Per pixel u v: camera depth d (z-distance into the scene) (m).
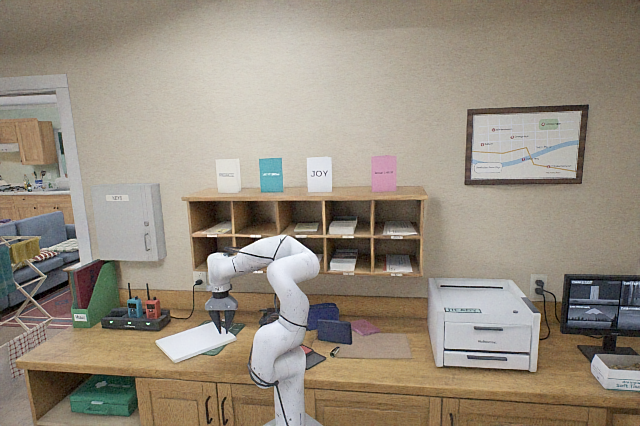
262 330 1.214
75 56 2.076
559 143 1.803
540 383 1.499
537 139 1.813
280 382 1.325
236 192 1.889
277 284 1.186
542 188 1.862
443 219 1.955
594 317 1.623
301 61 1.915
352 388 1.551
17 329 4.155
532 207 1.884
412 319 2.031
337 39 1.873
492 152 1.852
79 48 2.065
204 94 2.014
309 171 1.825
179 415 1.697
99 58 2.059
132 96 2.071
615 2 1.685
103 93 2.091
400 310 2.050
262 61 1.942
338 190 1.866
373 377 1.567
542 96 1.791
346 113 1.929
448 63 1.822
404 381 1.536
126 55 2.036
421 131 1.894
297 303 1.199
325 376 1.583
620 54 1.717
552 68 1.765
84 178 2.198
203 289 2.217
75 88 2.109
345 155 1.967
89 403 1.869
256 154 2.032
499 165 1.858
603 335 1.633
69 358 1.771
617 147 1.785
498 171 1.864
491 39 1.779
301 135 1.981
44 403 1.883
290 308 1.206
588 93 1.762
